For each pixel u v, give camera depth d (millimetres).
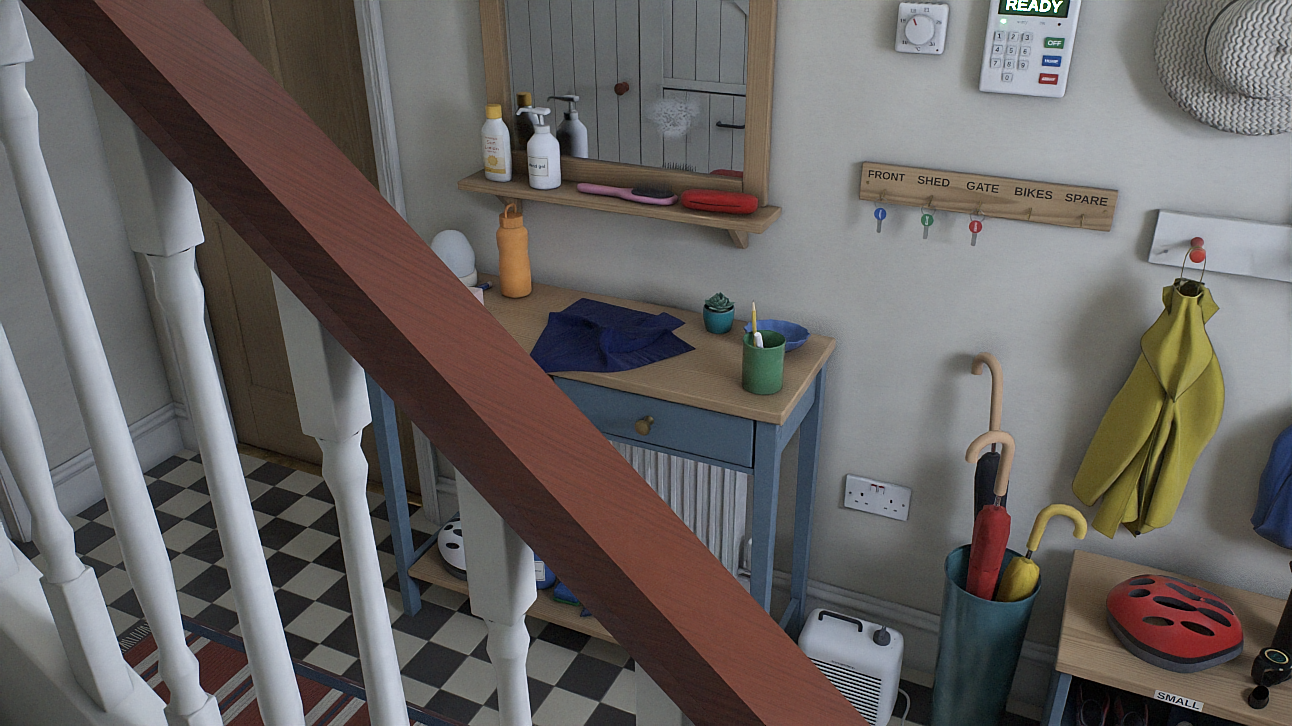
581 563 527
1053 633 2247
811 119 1984
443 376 516
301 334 571
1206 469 1946
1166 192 1769
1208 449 1928
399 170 2475
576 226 2327
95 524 2978
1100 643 1858
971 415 2107
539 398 551
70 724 922
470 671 2440
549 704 2345
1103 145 1780
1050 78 1742
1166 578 1843
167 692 2378
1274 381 1825
